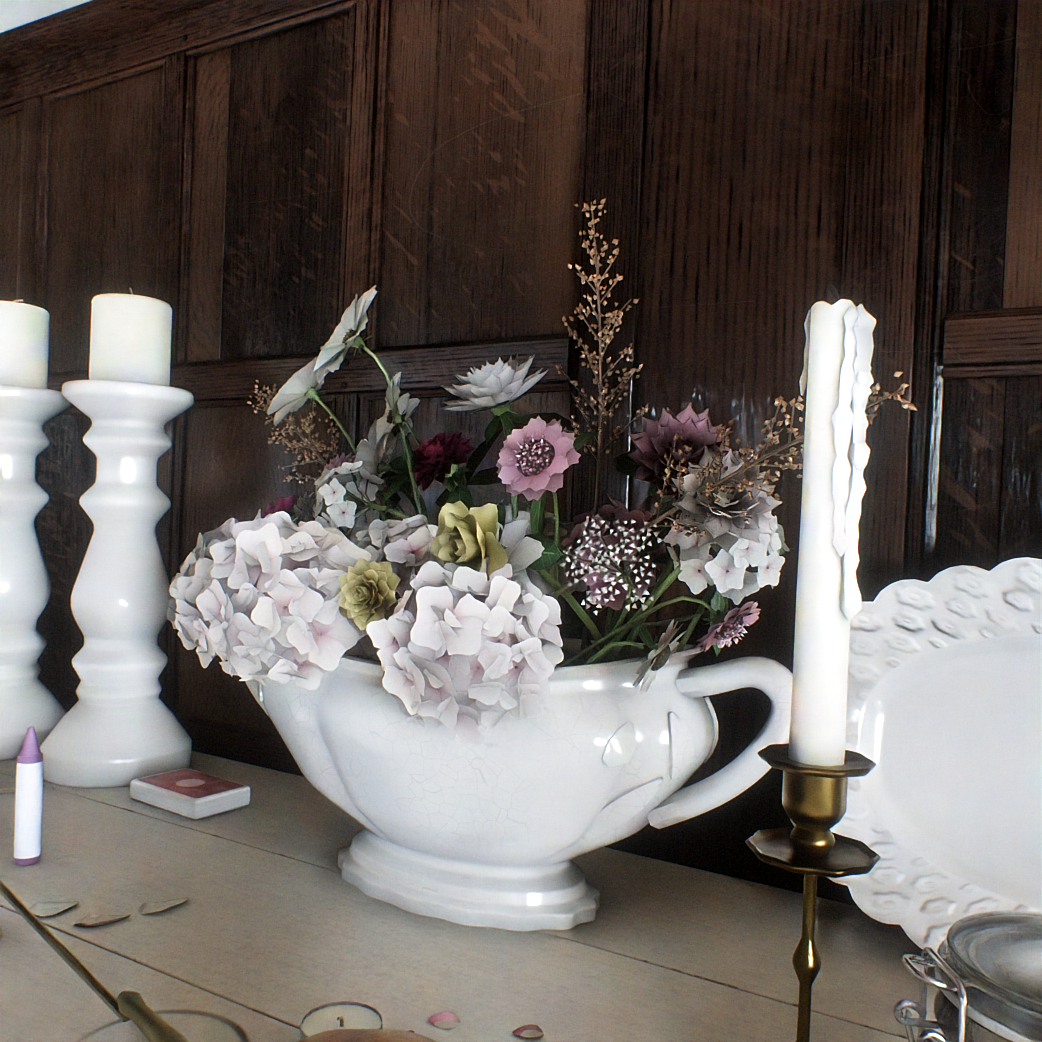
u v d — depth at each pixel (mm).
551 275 880
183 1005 504
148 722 901
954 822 589
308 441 809
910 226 714
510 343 888
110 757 867
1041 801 570
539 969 559
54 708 997
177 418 1119
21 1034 471
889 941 615
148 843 734
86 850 715
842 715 398
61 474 1242
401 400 762
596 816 584
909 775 607
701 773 799
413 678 514
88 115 1216
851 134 736
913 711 613
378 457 751
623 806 579
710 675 579
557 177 878
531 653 511
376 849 670
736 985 549
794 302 763
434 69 948
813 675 396
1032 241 684
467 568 519
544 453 568
